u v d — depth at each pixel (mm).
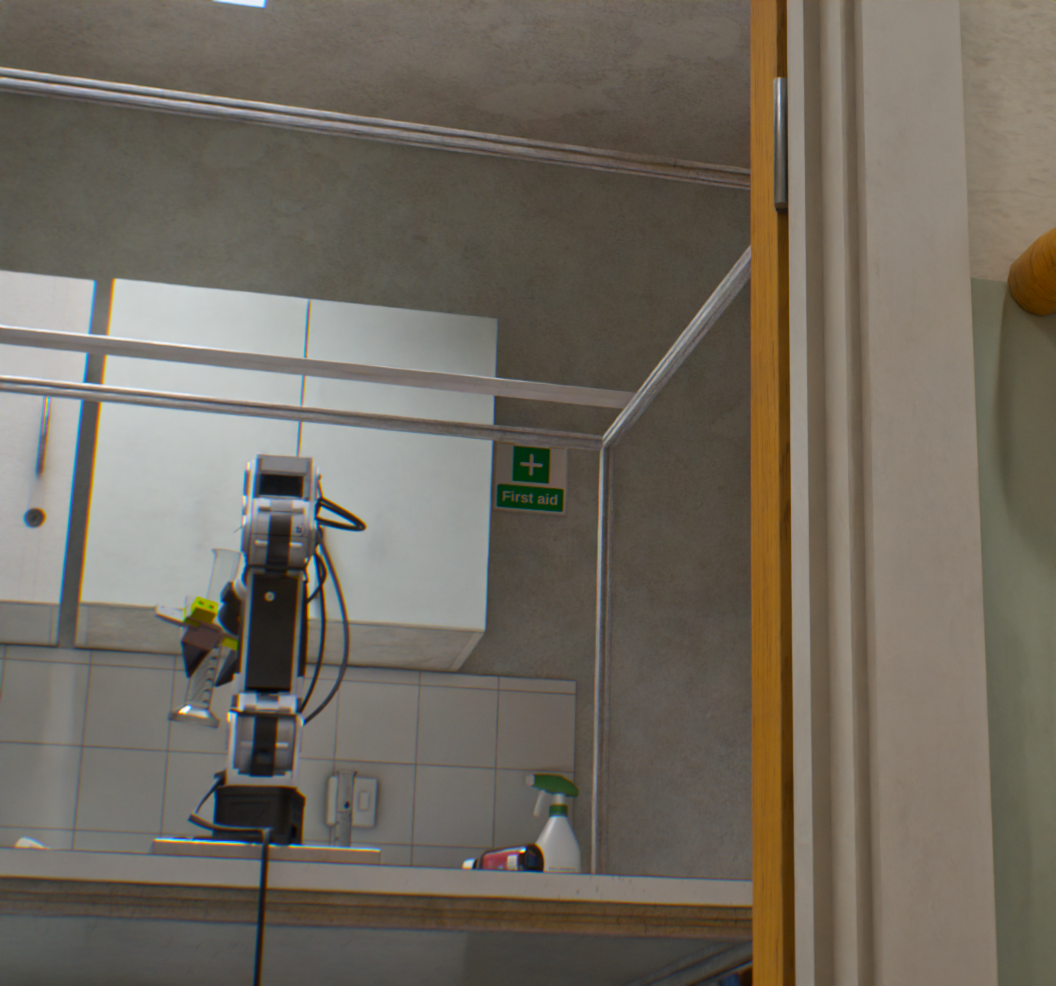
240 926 2704
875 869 1387
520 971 3120
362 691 4423
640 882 2585
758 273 1715
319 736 4366
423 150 4880
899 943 1365
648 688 4611
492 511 4642
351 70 4631
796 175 1625
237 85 4676
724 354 4930
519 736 4488
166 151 4698
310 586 4147
